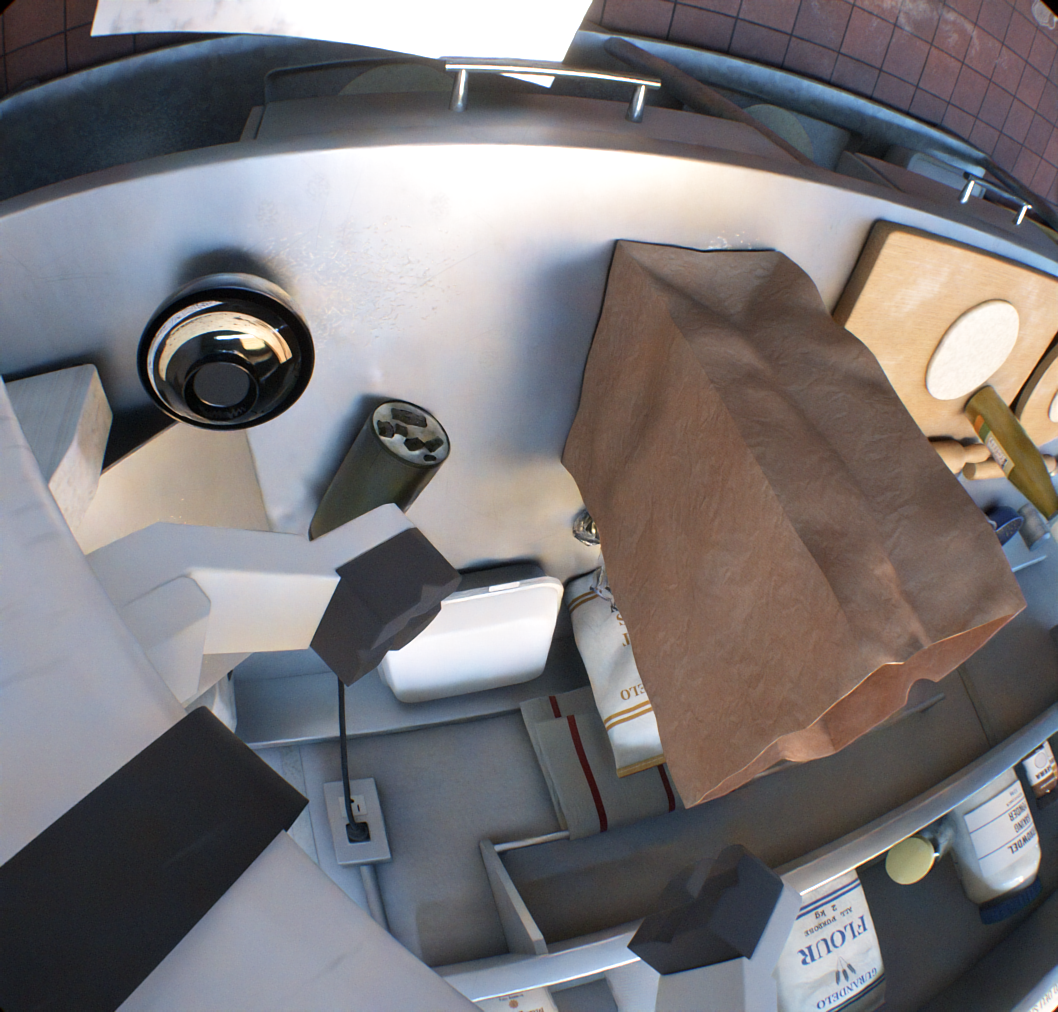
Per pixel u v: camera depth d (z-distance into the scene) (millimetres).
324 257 419
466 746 904
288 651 839
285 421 529
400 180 388
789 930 73
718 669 397
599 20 1021
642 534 496
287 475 580
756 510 343
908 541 344
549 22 407
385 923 706
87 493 379
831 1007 546
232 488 538
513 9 392
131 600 61
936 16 1003
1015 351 670
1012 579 314
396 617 80
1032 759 747
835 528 325
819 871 582
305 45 787
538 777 890
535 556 798
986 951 710
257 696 869
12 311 350
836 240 508
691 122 516
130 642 53
